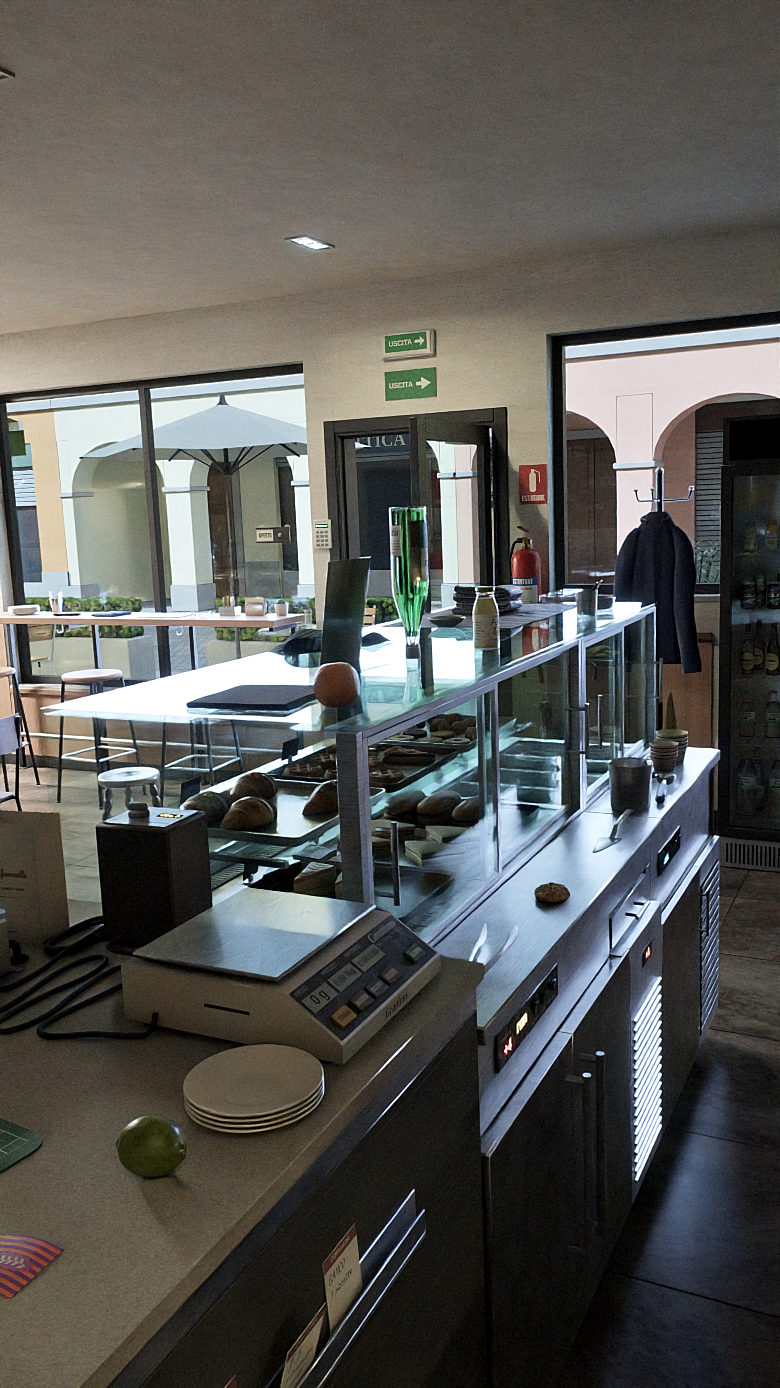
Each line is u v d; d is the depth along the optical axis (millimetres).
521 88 3204
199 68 2970
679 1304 2299
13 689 7405
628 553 5153
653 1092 2611
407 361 5878
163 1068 1308
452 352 5761
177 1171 1103
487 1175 1634
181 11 2633
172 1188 1076
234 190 4096
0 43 2774
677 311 5243
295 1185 1141
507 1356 1732
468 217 4613
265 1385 1104
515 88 3202
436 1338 1497
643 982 2478
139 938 1662
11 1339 889
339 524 6215
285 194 4172
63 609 11053
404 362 5886
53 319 6590
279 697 1815
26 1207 1056
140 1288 940
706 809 3247
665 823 2622
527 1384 1828
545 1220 1885
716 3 2710
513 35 2841
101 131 3423
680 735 3069
